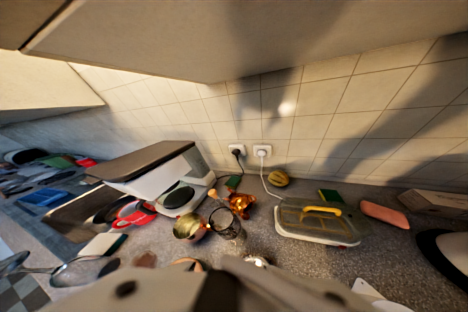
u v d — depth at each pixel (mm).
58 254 336
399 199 365
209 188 498
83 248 345
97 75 410
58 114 671
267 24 96
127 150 815
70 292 260
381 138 317
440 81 216
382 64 220
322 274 239
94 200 631
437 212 302
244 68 218
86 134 798
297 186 473
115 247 328
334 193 398
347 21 107
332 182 470
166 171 307
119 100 473
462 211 276
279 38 122
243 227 346
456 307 187
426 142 296
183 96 382
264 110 345
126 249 329
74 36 81
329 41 146
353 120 302
